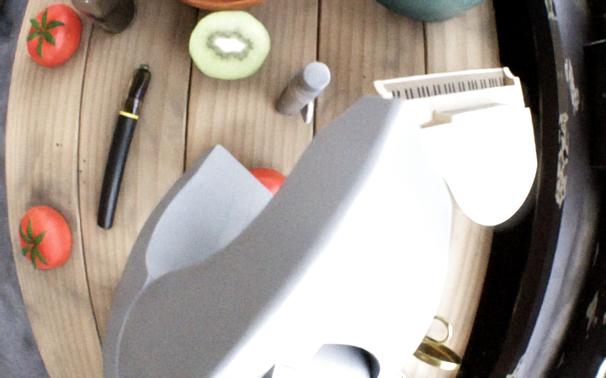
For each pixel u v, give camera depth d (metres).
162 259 0.109
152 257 0.105
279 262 0.065
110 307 0.249
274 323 0.059
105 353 0.080
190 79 0.253
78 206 0.240
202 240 0.130
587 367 0.207
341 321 0.071
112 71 0.234
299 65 0.259
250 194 0.160
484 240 0.305
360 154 0.079
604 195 0.242
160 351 0.067
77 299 0.243
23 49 0.211
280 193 0.082
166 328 0.071
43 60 0.190
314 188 0.076
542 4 0.223
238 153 0.258
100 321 0.248
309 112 0.220
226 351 0.057
